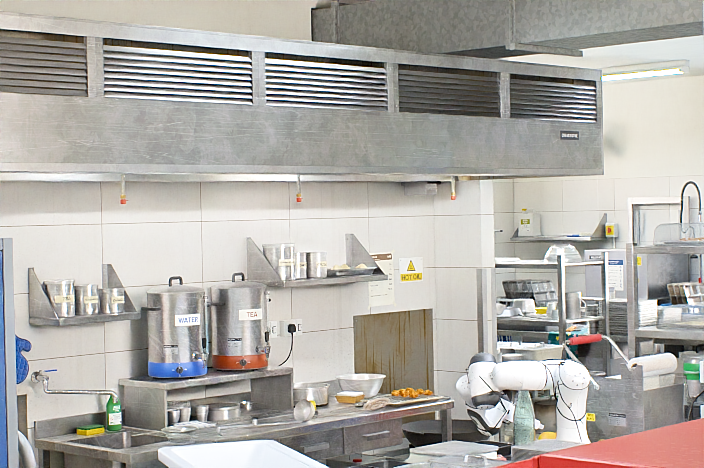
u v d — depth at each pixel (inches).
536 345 348.30
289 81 235.18
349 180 298.97
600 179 544.88
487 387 216.15
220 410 270.31
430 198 331.39
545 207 562.90
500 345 349.96
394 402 284.43
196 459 236.03
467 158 267.08
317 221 305.39
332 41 299.82
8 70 197.24
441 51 280.53
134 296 270.88
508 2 267.87
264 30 294.96
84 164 206.02
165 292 262.78
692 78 516.65
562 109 288.93
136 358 271.11
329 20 301.50
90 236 263.85
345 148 244.06
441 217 330.56
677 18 244.21
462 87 266.75
